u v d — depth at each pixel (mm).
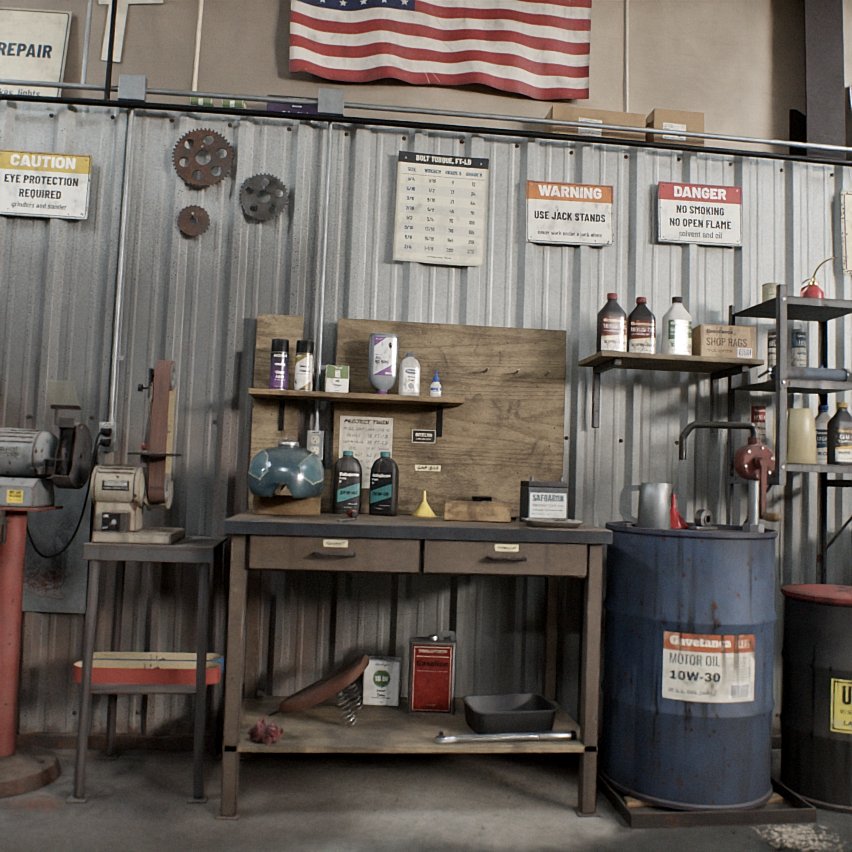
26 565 2885
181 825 2297
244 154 3062
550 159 3216
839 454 2861
